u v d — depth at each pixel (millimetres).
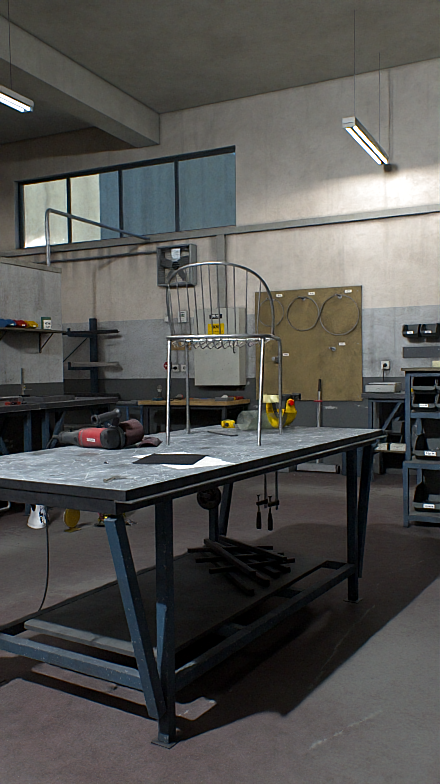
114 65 7072
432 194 7092
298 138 7679
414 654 2785
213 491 3772
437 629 3043
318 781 1952
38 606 3403
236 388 8100
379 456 7303
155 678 2086
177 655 2799
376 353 7386
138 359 8662
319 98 7563
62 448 2921
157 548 2140
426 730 2215
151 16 6112
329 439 3125
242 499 6040
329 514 5388
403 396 6692
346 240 7485
